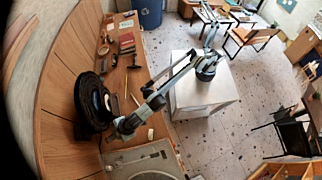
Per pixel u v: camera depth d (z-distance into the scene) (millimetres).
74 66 422
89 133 322
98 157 355
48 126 151
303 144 531
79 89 292
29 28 95
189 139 1187
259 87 1787
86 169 224
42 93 166
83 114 300
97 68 682
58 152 142
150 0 1618
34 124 96
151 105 341
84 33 574
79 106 291
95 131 338
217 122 1353
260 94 1703
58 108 235
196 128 1277
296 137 642
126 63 752
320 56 1806
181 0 2354
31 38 133
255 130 1323
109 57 754
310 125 950
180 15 2652
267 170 864
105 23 956
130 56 792
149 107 339
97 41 825
